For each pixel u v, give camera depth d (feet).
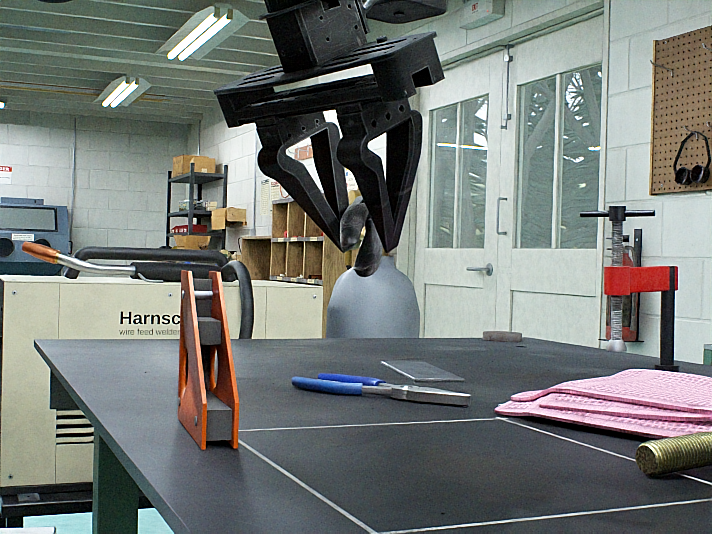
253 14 17.750
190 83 25.339
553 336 13.085
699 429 1.981
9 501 4.471
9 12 18.492
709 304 9.903
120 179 32.040
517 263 13.892
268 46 20.651
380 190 1.679
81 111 30.619
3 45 20.610
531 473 1.712
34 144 30.892
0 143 30.476
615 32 11.445
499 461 1.810
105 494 3.724
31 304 4.591
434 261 16.308
